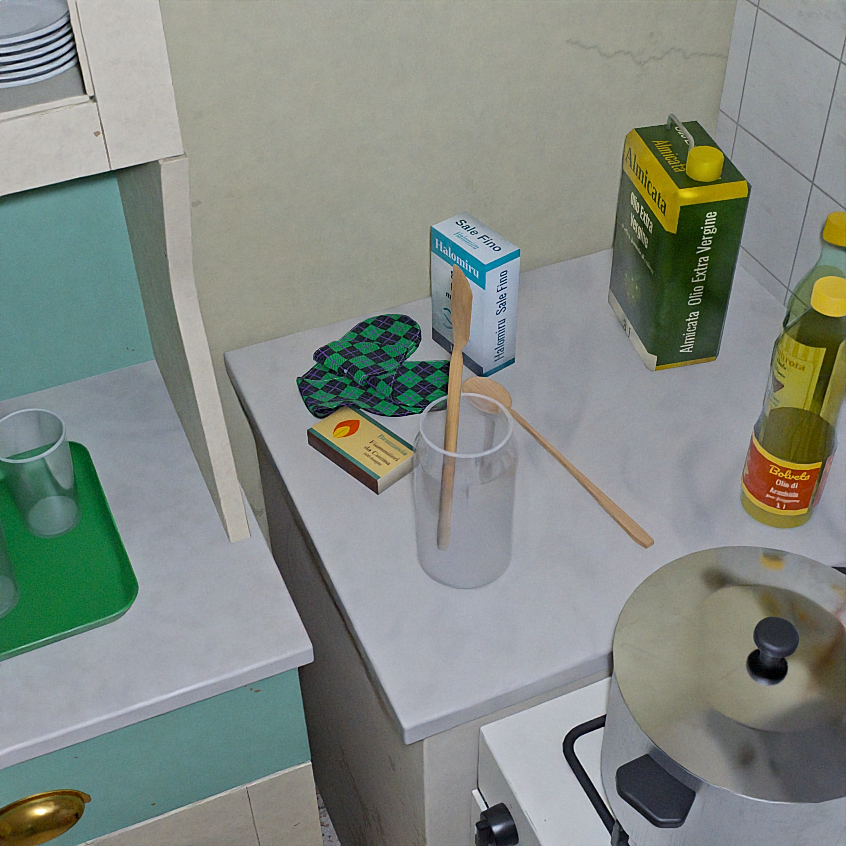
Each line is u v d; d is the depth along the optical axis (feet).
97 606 3.580
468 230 4.242
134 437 4.141
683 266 4.120
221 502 3.701
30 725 3.283
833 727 2.639
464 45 4.191
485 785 3.545
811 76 4.226
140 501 3.914
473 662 3.506
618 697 2.825
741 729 2.641
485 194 4.657
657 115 4.751
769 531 3.869
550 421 4.271
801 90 4.301
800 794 2.546
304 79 4.025
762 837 2.672
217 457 3.629
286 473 4.094
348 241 4.535
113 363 4.388
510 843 3.343
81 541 3.774
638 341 4.477
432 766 3.567
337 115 4.166
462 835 3.945
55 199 3.877
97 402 4.279
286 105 4.060
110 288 4.178
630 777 2.678
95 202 3.943
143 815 3.741
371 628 3.603
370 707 4.131
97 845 3.747
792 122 4.403
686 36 4.557
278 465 4.127
